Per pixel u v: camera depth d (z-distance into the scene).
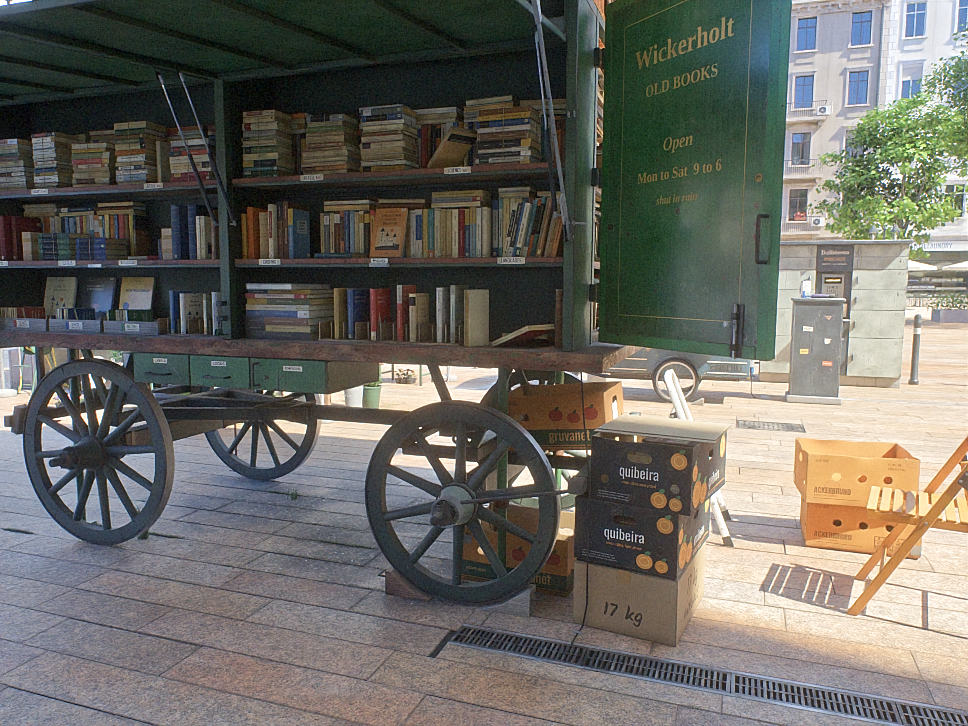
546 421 3.196
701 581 3.059
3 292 3.786
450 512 2.821
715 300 2.416
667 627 2.680
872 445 3.858
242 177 3.211
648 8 2.615
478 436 3.060
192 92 3.525
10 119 3.784
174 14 2.129
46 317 3.643
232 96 3.128
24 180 3.604
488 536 3.204
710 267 2.427
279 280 3.465
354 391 7.118
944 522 2.770
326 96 3.282
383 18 2.246
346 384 3.027
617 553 2.745
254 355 2.977
